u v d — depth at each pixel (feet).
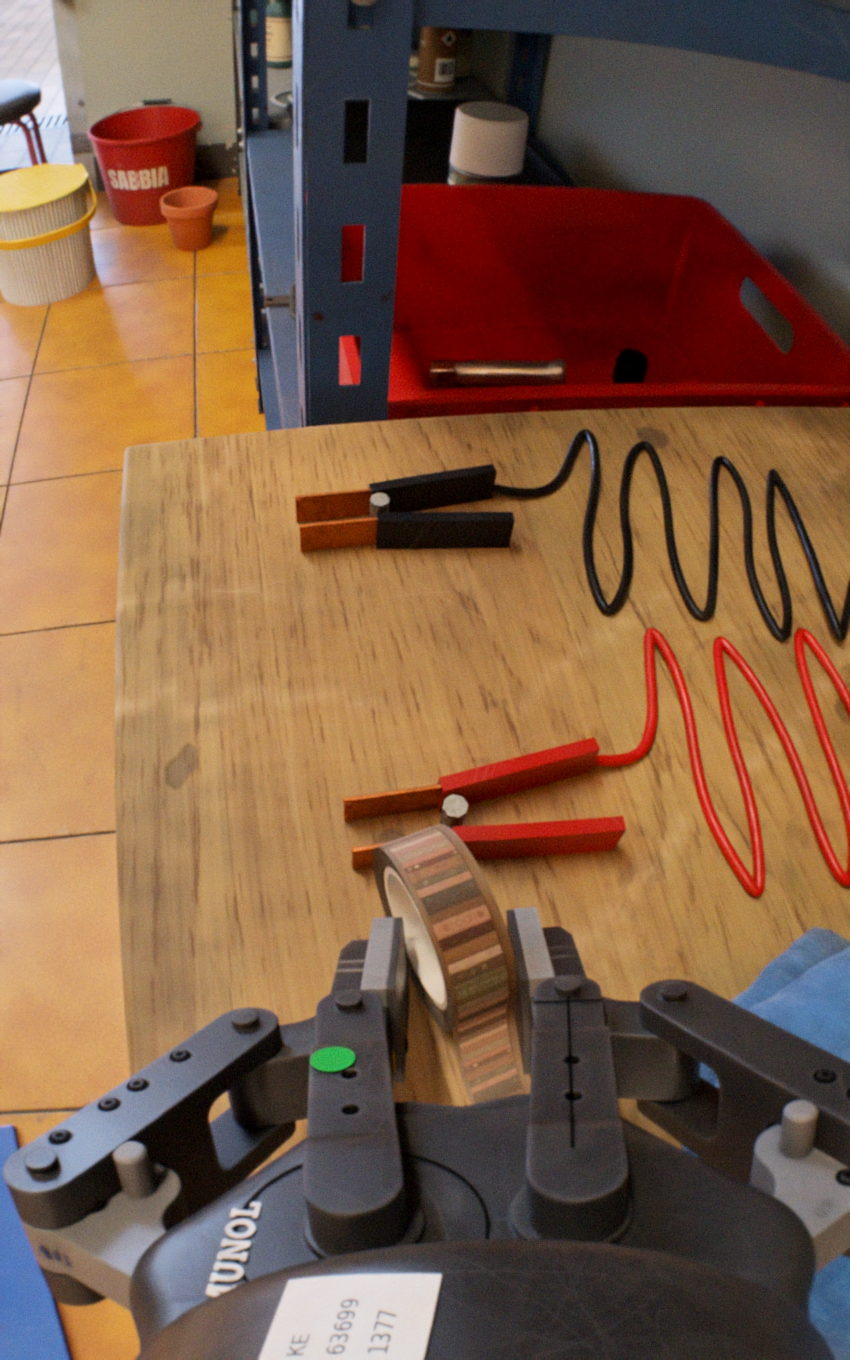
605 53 2.894
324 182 0.912
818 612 0.901
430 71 3.967
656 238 2.342
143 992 0.614
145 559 0.882
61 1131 0.347
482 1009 0.541
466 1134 0.349
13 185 5.169
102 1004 2.839
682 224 2.311
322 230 0.965
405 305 2.406
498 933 0.530
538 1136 0.306
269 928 0.656
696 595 0.902
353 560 0.898
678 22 0.812
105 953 2.958
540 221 2.244
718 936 0.670
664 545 0.945
